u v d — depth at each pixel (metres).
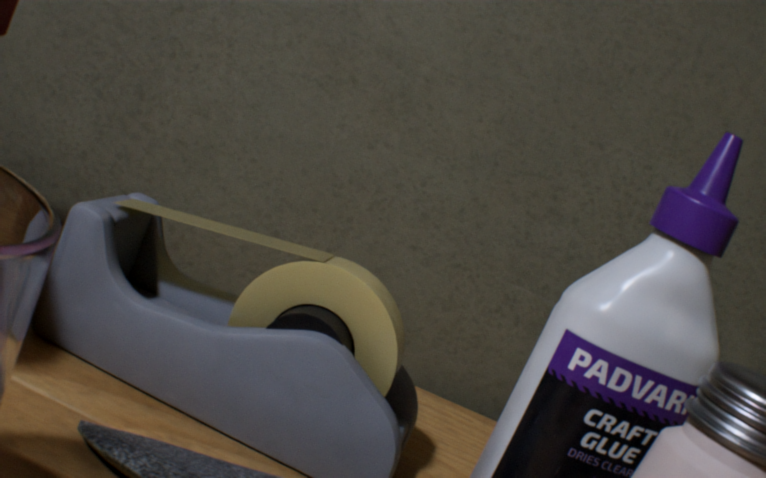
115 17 0.485
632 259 0.333
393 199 0.489
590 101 0.474
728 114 0.469
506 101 0.477
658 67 0.468
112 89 0.491
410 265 0.494
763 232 0.477
